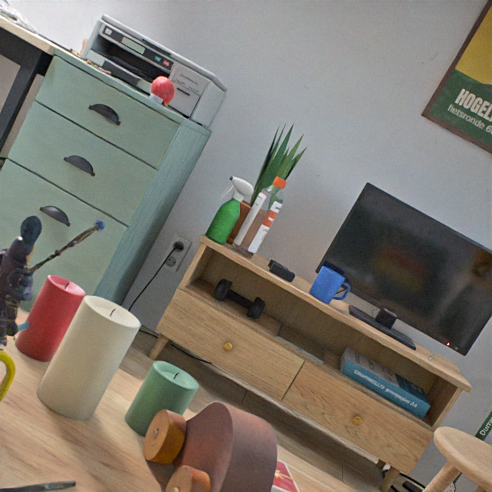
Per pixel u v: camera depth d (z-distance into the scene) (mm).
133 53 2434
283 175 2558
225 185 2796
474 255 2490
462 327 2532
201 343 2526
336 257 2558
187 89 2371
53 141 2292
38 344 941
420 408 2508
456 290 2516
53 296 927
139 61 2516
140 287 2907
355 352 2692
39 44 2216
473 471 1468
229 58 2722
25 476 694
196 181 2810
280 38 2685
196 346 2531
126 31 2382
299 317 2775
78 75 2249
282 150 2503
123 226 2301
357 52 2653
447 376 2410
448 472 1622
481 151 2644
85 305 830
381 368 2663
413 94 2648
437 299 2530
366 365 2573
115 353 837
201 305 2506
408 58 2631
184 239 2812
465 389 2408
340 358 2721
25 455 728
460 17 2585
